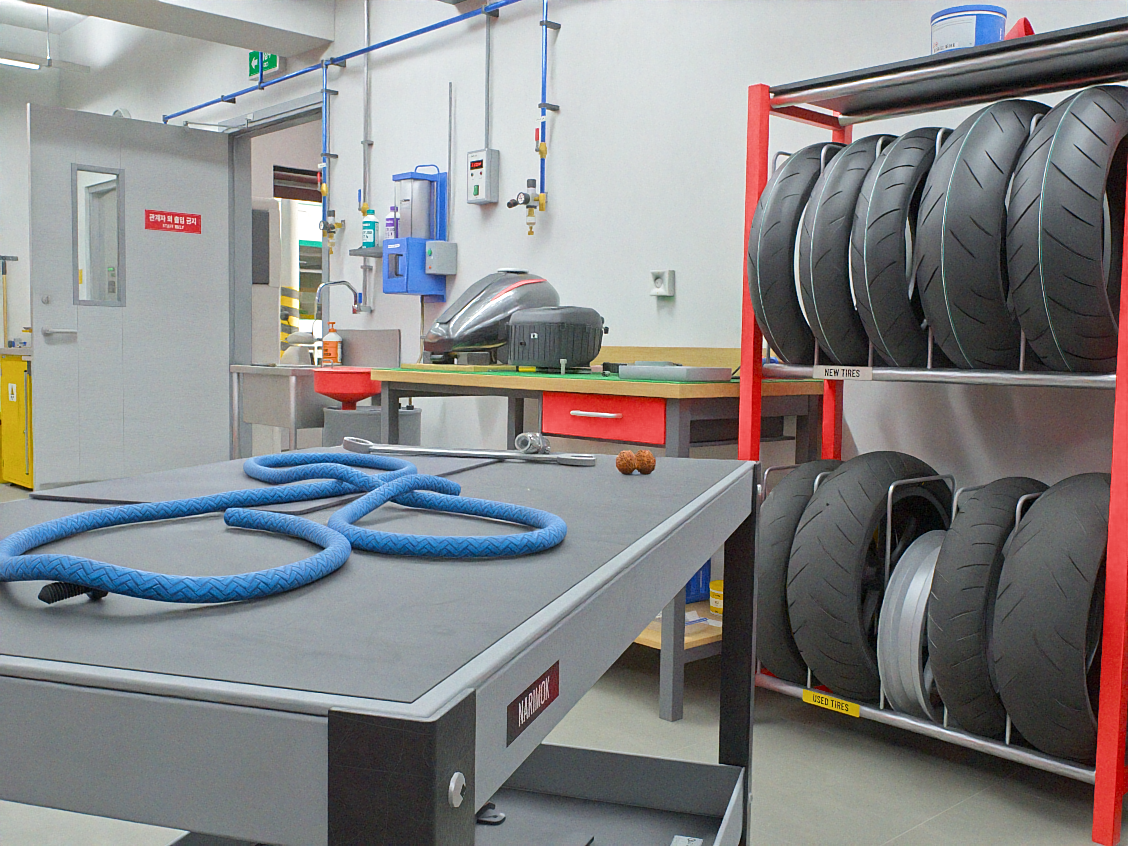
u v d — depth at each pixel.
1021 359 2.314
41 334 5.339
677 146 3.606
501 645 0.378
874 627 2.938
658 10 3.645
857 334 2.563
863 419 3.132
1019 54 2.282
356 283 5.055
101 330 5.530
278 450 6.536
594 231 3.903
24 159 7.672
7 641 0.370
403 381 3.636
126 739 0.335
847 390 3.167
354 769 0.308
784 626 2.689
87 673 0.339
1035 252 2.128
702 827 1.023
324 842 0.317
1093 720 2.202
